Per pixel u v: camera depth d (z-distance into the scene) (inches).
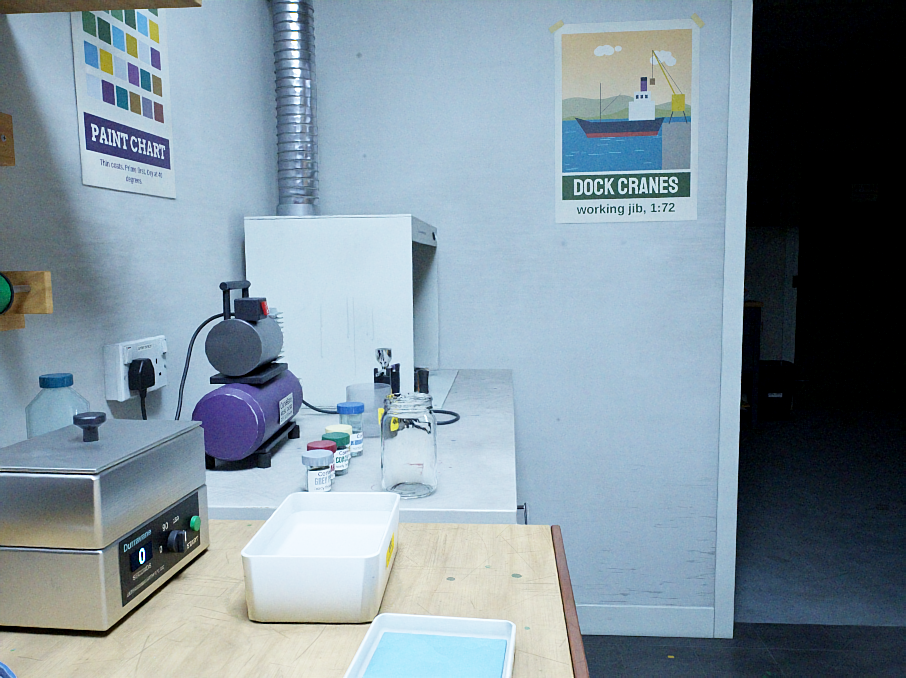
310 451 40.74
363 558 25.48
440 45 87.19
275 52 71.85
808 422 214.16
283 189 72.90
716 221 87.01
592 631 92.78
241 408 44.36
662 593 92.18
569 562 92.63
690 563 91.52
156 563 28.22
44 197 38.43
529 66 86.71
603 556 92.23
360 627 25.77
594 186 87.55
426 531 34.98
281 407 48.81
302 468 46.05
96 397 43.24
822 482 156.04
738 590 105.15
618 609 92.24
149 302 49.63
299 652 24.14
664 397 89.61
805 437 195.99
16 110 36.26
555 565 30.95
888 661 86.17
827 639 91.31
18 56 36.41
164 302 51.79
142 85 48.58
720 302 87.95
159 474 28.45
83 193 41.95
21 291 33.16
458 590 28.62
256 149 70.72
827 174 224.79
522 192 88.29
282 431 51.08
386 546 27.90
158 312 50.90
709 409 89.37
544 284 89.24
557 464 91.44
